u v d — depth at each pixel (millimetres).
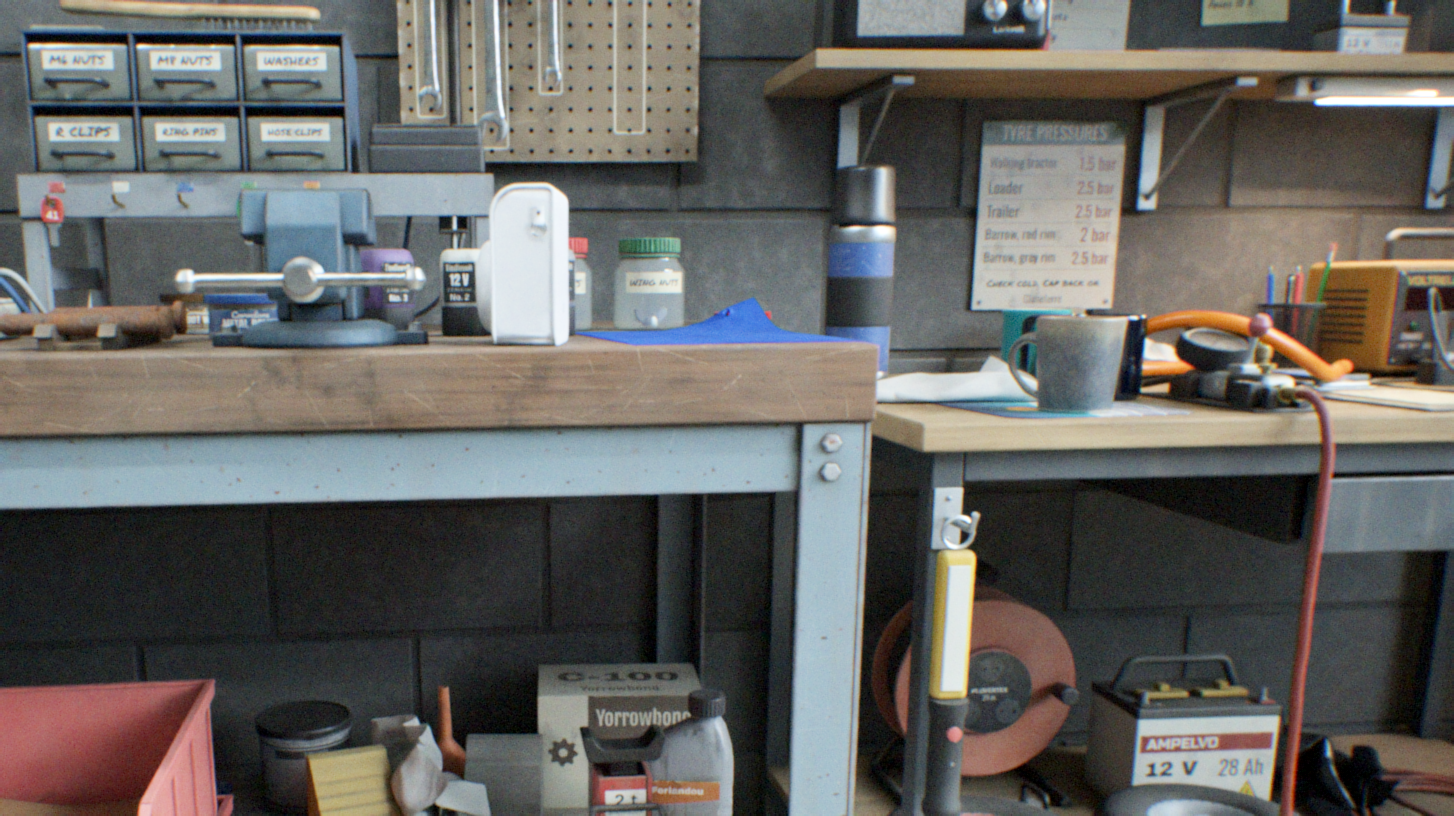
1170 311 1851
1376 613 1985
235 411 1022
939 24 1560
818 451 1076
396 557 1832
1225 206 1829
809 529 1090
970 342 1836
